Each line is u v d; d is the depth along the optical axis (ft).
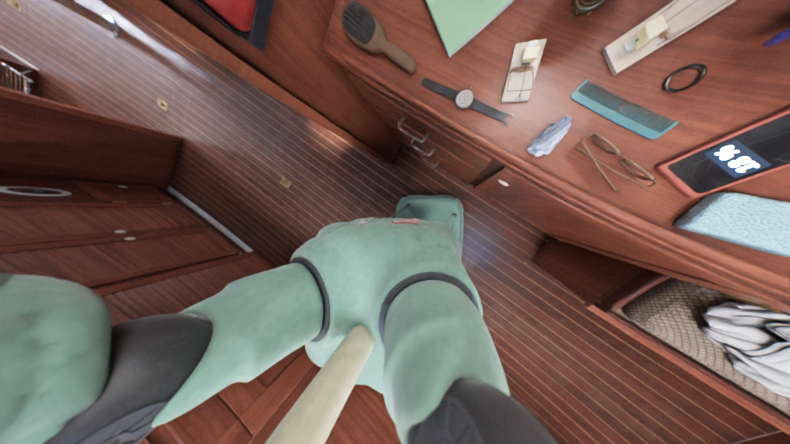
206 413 1.826
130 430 0.635
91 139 5.103
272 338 0.819
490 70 1.326
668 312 1.817
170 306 3.775
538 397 4.016
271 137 5.145
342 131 2.261
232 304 0.861
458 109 1.407
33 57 6.842
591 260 2.557
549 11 1.223
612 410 3.711
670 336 1.810
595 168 1.235
